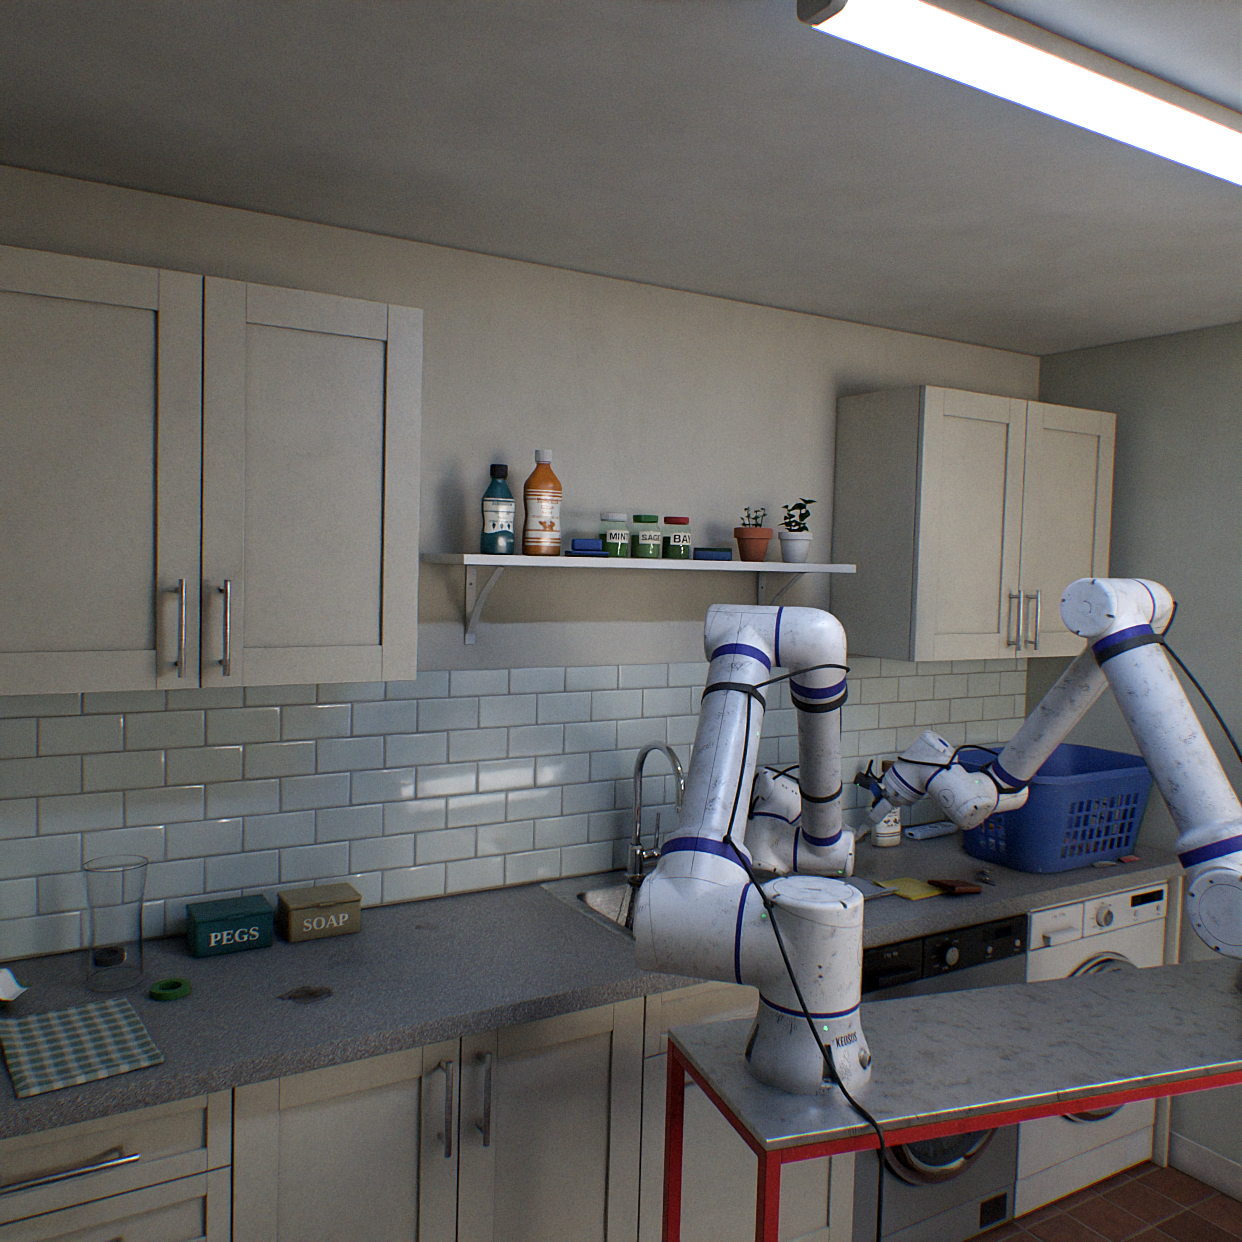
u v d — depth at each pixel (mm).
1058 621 3103
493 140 1786
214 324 1862
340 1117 1808
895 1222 2559
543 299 2551
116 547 1809
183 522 1854
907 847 3049
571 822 2662
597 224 2221
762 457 2918
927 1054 1760
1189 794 1979
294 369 1944
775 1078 1634
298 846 2315
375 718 2386
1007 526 2954
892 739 3223
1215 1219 2844
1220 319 2899
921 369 3211
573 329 2597
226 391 1878
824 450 3031
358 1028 1796
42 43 1483
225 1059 1675
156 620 1843
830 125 1687
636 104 1629
